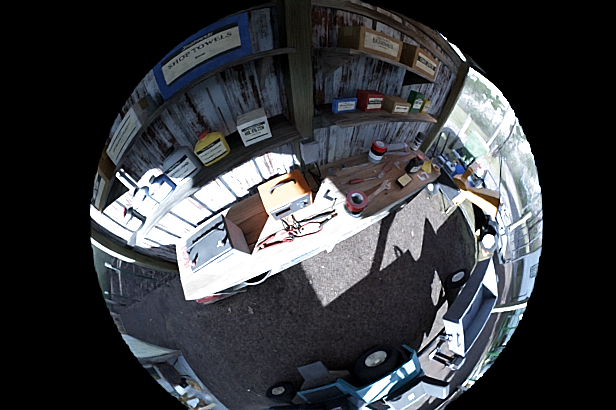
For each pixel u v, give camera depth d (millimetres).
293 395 660
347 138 883
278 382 899
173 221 657
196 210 740
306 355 1100
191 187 357
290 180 608
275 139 417
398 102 454
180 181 351
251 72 279
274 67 298
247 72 270
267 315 1281
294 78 322
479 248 1455
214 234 494
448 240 1554
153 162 295
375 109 511
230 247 476
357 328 1223
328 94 532
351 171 848
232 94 335
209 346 1013
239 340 1126
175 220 663
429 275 1394
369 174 842
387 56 192
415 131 1089
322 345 1154
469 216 1704
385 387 463
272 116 487
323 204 762
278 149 728
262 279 1056
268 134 409
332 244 1121
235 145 419
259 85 331
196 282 590
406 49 148
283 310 1309
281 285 1412
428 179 852
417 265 1454
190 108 260
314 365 947
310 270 1474
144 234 292
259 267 642
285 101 492
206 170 381
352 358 1069
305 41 175
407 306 1276
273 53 138
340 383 673
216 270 564
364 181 821
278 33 140
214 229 462
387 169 865
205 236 451
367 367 782
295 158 878
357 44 160
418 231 1617
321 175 834
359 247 1559
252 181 842
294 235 701
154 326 822
